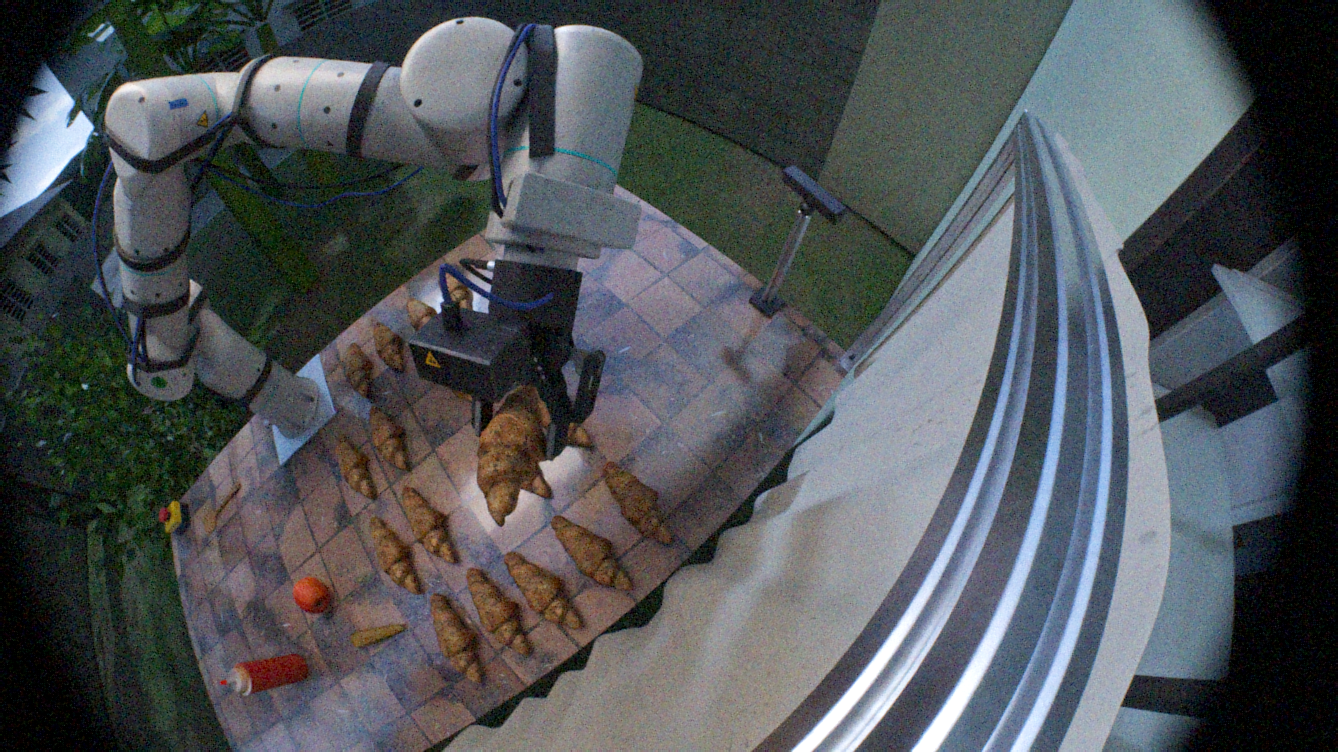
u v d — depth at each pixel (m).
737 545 0.419
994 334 0.182
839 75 1.511
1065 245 0.061
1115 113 0.120
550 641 0.452
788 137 2.089
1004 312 0.079
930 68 1.097
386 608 0.450
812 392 0.661
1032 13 0.533
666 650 0.284
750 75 1.936
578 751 0.144
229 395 0.412
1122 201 0.103
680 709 0.157
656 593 0.829
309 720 0.299
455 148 0.244
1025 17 0.570
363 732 0.316
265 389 0.482
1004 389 0.059
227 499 0.488
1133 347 0.050
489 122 0.194
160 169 0.128
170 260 0.200
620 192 0.949
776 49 1.662
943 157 1.364
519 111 0.228
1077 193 0.090
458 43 0.175
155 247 0.172
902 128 1.451
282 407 0.531
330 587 0.450
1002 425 0.054
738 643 0.160
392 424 0.586
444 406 0.643
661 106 2.711
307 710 0.309
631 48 0.222
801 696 0.085
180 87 0.112
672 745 0.122
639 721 0.169
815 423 1.043
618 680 0.256
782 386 0.668
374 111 0.233
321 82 0.198
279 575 0.439
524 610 0.475
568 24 2.627
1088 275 0.058
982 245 0.326
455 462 0.592
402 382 0.666
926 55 1.064
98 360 0.504
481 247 0.850
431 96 0.182
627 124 0.257
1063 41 0.378
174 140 0.128
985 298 0.212
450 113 0.193
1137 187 0.087
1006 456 0.050
